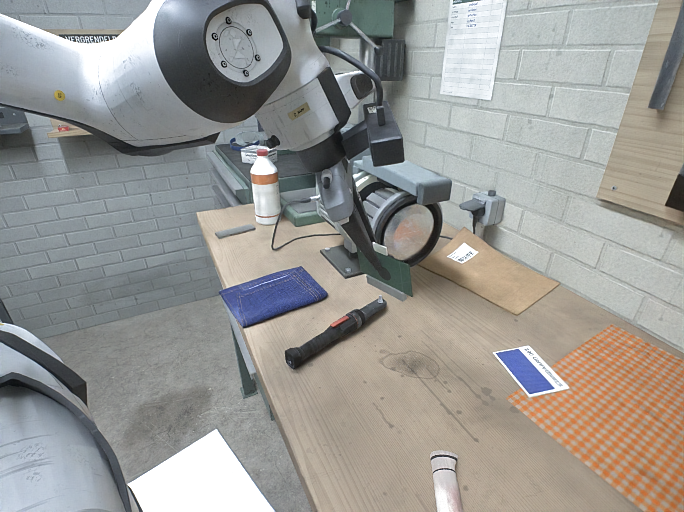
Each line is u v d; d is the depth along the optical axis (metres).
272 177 1.158
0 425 0.196
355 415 0.576
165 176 1.976
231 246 1.088
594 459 0.508
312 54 0.326
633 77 0.679
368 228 0.485
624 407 0.585
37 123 1.631
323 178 0.368
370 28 1.104
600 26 0.709
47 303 1.971
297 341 0.726
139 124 0.287
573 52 0.766
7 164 1.642
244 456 1.447
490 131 1.006
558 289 0.893
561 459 0.510
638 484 0.476
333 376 0.647
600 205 0.786
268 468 1.405
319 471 0.496
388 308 0.824
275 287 0.878
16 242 1.787
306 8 0.300
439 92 1.148
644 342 0.722
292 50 0.309
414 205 0.732
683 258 0.670
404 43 1.190
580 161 0.805
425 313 0.808
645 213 0.711
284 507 1.280
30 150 1.660
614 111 0.722
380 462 0.508
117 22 1.609
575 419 0.567
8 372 0.235
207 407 1.651
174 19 0.225
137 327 2.137
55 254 1.890
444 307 0.828
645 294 0.742
